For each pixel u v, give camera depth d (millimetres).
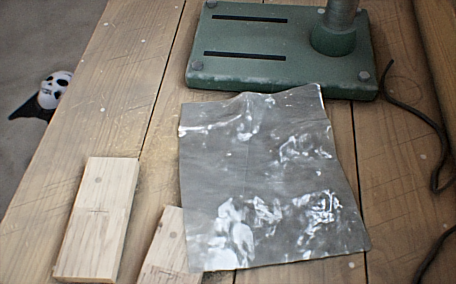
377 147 576
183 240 476
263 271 472
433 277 465
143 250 490
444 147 567
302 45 658
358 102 627
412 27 734
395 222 506
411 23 741
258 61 637
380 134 589
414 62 679
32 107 1826
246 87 629
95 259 464
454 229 473
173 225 487
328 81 608
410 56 688
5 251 492
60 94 1820
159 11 775
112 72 676
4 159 1662
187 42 720
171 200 530
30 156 1668
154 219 514
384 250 485
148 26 748
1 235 504
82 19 2213
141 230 506
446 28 615
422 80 653
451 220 507
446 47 610
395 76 660
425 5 707
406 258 479
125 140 590
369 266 474
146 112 622
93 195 514
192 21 755
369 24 741
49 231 507
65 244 475
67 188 543
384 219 509
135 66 684
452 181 479
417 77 658
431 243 489
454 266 472
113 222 491
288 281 464
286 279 466
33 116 1795
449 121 580
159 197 533
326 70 622
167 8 780
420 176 546
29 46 2085
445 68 607
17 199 535
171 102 634
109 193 515
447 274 467
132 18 763
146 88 653
